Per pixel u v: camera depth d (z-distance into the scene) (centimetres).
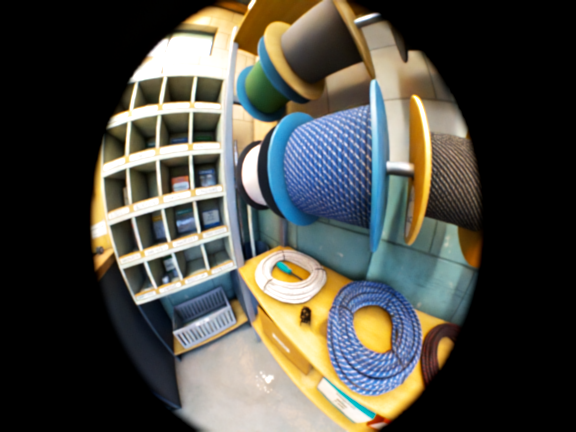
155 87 25.9
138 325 28.0
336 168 18.6
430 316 20.6
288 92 32.7
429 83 10.9
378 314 31.4
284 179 30.1
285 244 82.4
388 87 23.0
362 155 14.6
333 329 26.5
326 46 16.4
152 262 44.7
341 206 21.4
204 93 52.8
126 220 36.5
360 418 14.0
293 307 40.4
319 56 19.8
